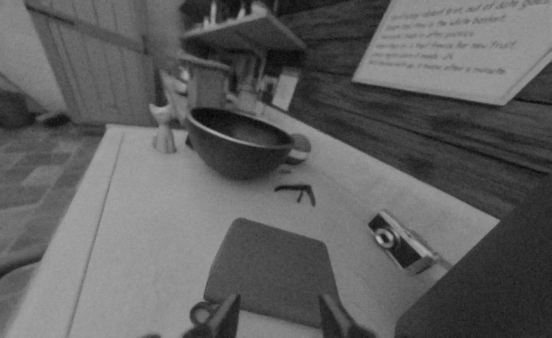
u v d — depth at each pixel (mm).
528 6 256
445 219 358
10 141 1105
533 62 257
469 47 307
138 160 275
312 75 619
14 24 1167
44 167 1013
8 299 529
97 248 146
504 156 290
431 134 365
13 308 518
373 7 435
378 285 212
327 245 246
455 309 112
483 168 310
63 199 876
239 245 177
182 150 356
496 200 301
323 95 587
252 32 639
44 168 1007
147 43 1350
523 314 82
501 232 107
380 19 425
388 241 265
